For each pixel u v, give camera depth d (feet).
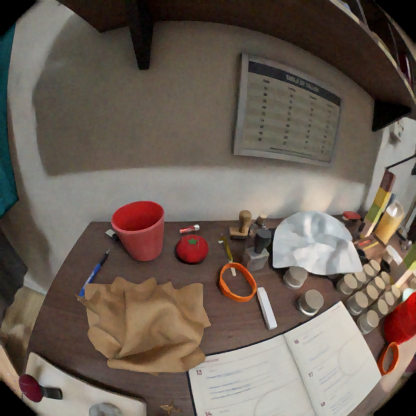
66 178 1.038
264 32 0.600
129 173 1.121
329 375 0.269
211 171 1.196
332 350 0.383
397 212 0.932
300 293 0.772
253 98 0.903
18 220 1.134
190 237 1.022
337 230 1.118
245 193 1.334
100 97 0.776
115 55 0.623
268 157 1.125
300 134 1.063
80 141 0.911
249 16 0.446
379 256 0.923
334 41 0.376
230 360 0.451
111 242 1.083
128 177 1.136
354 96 0.845
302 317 0.630
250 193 1.339
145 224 1.117
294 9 0.258
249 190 1.322
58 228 1.293
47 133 0.789
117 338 0.372
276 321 0.636
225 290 0.766
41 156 0.871
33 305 1.784
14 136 0.655
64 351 0.331
